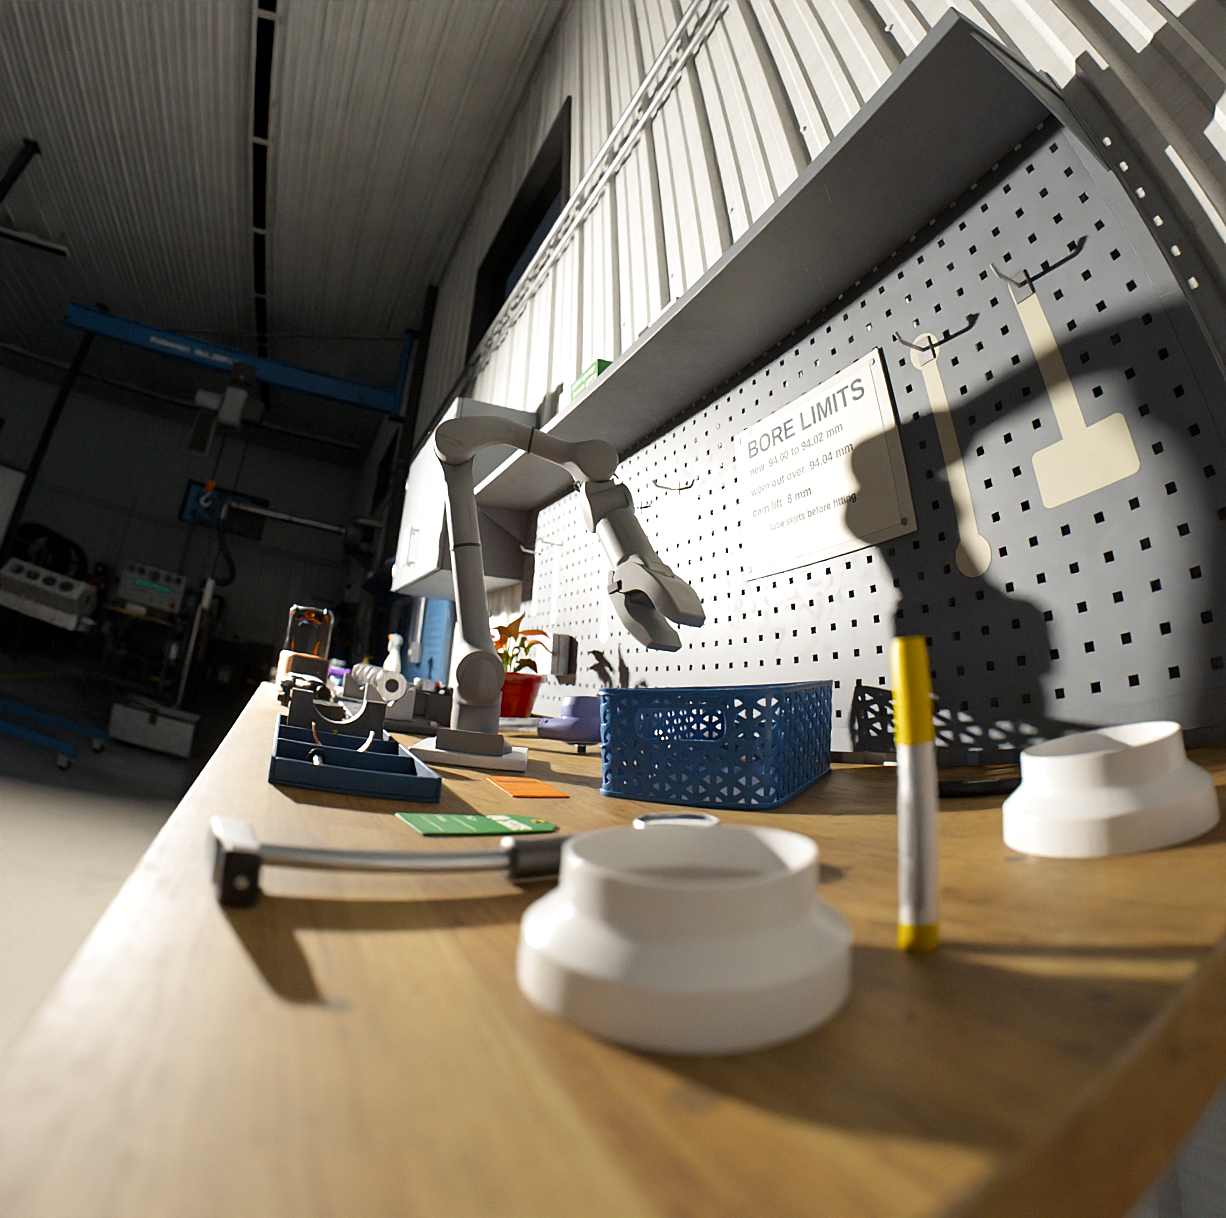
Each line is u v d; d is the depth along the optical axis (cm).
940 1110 5.3
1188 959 6.5
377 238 568.3
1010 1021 7.4
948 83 53.7
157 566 927.7
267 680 872.6
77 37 396.7
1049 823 18.1
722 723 66.3
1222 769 18.2
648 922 13.4
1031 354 51.7
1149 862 12.6
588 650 125.8
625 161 204.0
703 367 104.8
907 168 63.7
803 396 86.5
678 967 11.7
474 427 93.3
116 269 658.7
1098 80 50.1
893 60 87.9
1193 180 38.2
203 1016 9.2
